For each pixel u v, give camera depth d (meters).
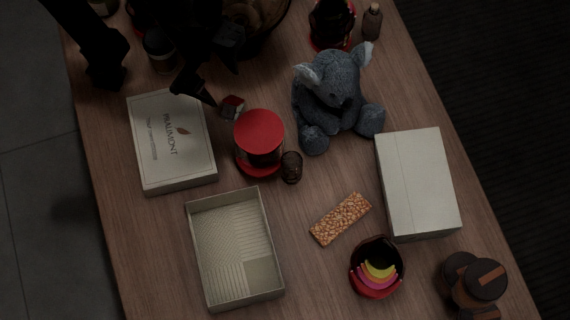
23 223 2.160
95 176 1.359
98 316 2.047
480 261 1.106
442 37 2.442
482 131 2.297
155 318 1.250
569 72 2.391
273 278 1.278
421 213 1.241
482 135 2.291
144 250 1.301
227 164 1.371
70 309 2.054
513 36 2.447
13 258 2.114
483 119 2.314
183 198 1.343
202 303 1.262
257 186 1.292
